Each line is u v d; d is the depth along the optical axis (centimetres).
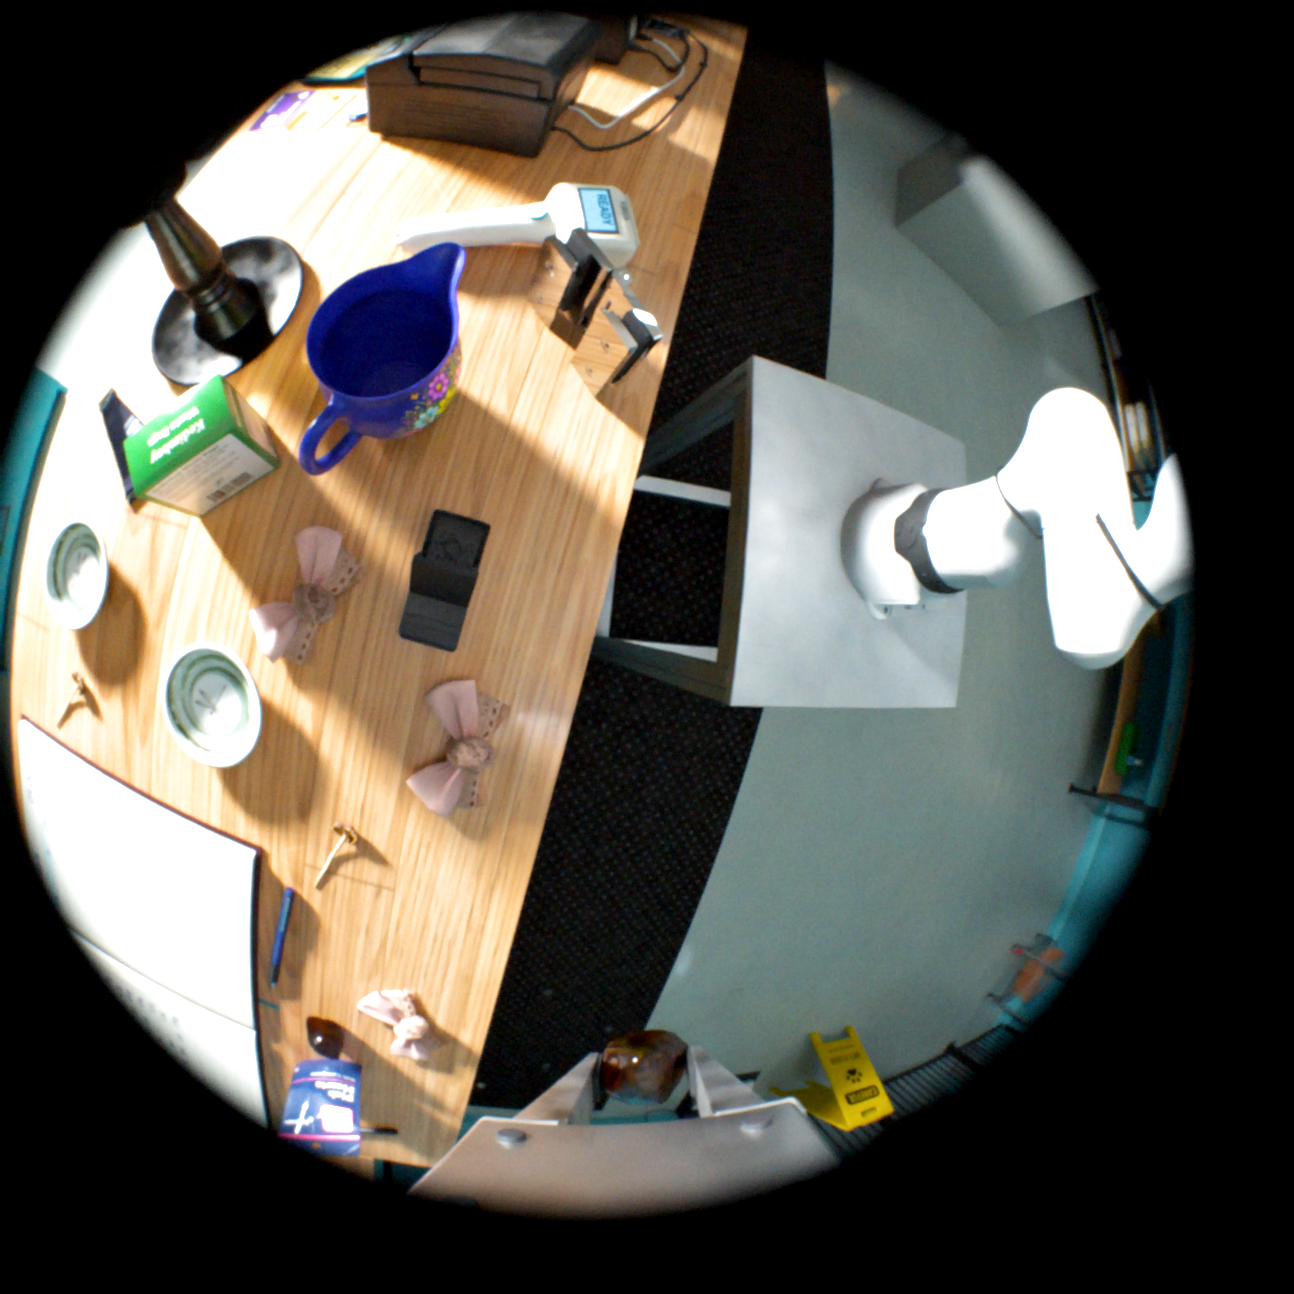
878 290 163.7
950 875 178.9
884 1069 183.9
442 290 29.9
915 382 166.9
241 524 36.9
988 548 42.8
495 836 42.0
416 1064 40.1
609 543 43.7
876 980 172.3
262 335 36.0
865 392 160.4
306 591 36.0
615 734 141.9
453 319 29.7
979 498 43.5
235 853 35.6
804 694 63.2
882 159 170.7
